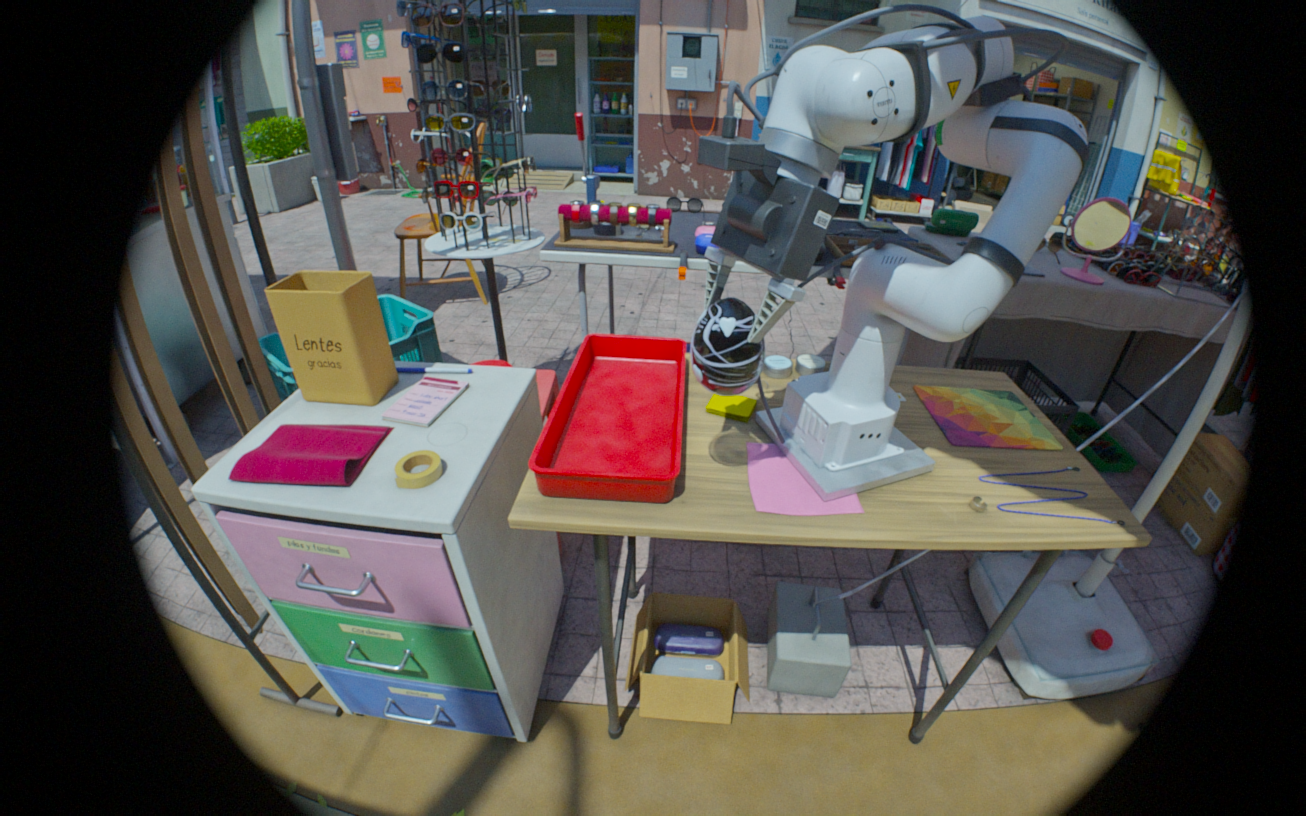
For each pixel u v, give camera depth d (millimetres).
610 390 828
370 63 5055
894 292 542
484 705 845
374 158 5614
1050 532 595
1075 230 1348
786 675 1037
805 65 408
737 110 5272
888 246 575
